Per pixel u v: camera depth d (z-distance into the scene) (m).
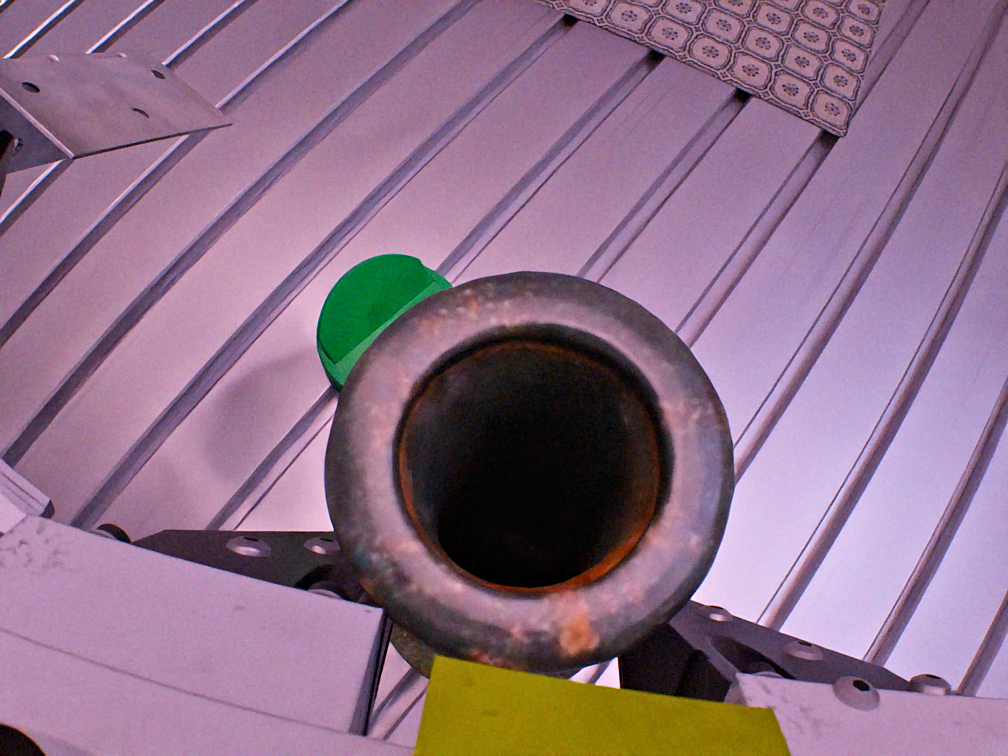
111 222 0.377
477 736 0.051
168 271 0.363
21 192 0.372
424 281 0.341
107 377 0.341
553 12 0.424
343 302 0.323
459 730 0.051
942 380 0.362
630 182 0.388
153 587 0.075
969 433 0.354
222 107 0.396
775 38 0.427
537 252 0.372
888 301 0.375
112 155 0.381
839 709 0.079
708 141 0.414
